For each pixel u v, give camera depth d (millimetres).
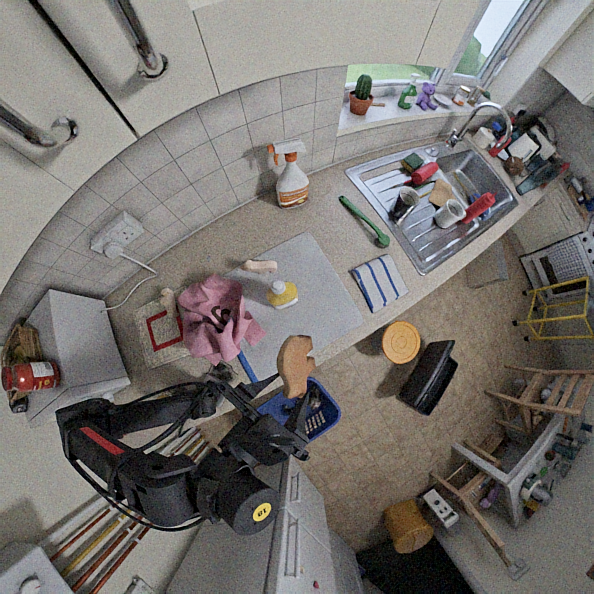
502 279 1172
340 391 1438
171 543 510
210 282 561
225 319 598
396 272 629
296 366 300
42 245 291
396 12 62
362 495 1275
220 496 144
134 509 118
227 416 1422
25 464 236
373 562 1079
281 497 854
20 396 282
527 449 995
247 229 671
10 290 272
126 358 611
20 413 315
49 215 95
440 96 594
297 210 678
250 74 101
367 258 646
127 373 602
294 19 65
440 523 906
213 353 607
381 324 612
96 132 77
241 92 308
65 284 446
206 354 549
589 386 473
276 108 387
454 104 610
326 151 624
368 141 651
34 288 348
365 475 1311
